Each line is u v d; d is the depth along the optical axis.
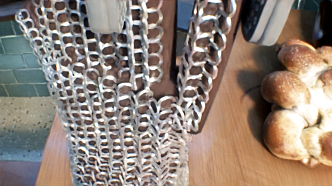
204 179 0.264
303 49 0.317
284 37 0.472
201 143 0.298
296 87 0.271
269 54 0.429
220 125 0.318
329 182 0.248
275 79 0.291
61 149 0.291
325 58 0.333
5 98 1.410
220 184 0.259
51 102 1.391
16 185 0.543
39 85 1.363
